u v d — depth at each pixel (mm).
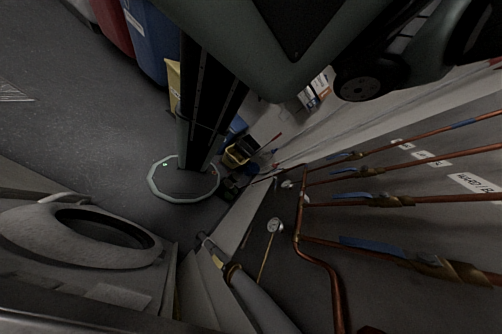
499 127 226
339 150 578
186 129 405
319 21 94
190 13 87
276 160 1318
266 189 835
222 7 85
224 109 329
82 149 665
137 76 1065
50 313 110
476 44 92
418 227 193
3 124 536
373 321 153
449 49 102
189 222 870
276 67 124
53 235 225
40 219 236
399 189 257
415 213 208
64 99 698
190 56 217
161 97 1142
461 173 210
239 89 282
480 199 149
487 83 323
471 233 156
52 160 584
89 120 734
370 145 444
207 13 87
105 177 680
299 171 692
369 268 193
